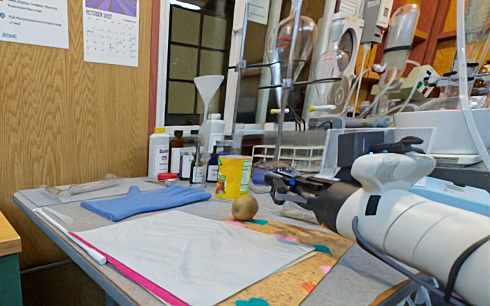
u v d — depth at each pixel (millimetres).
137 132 1054
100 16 885
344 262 354
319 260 355
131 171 1082
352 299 278
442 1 2049
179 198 642
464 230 245
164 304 277
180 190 718
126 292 299
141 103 1033
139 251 386
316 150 1372
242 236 431
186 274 321
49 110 877
